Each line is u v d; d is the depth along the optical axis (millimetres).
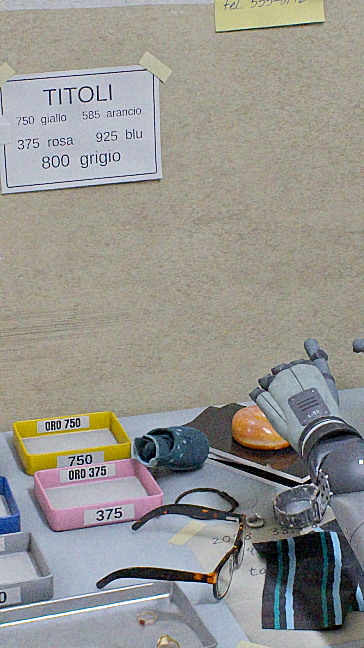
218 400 2009
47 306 1882
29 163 1806
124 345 1935
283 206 1937
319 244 1974
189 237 1910
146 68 1810
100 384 1944
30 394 1917
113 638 1442
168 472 1799
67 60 1778
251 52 1848
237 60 1846
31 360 1901
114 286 1901
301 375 1544
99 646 1428
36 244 1848
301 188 1936
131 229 1881
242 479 1782
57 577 1560
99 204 1855
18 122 1784
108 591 1493
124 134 1832
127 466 1767
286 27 1851
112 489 1742
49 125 1798
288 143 1908
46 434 1883
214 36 1825
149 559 1597
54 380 1921
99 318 1910
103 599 1494
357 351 1629
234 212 1918
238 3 1819
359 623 1477
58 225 1848
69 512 1647
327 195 1952
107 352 1931
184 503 1722
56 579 1556
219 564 1499
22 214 1828
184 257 1918
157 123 1840
